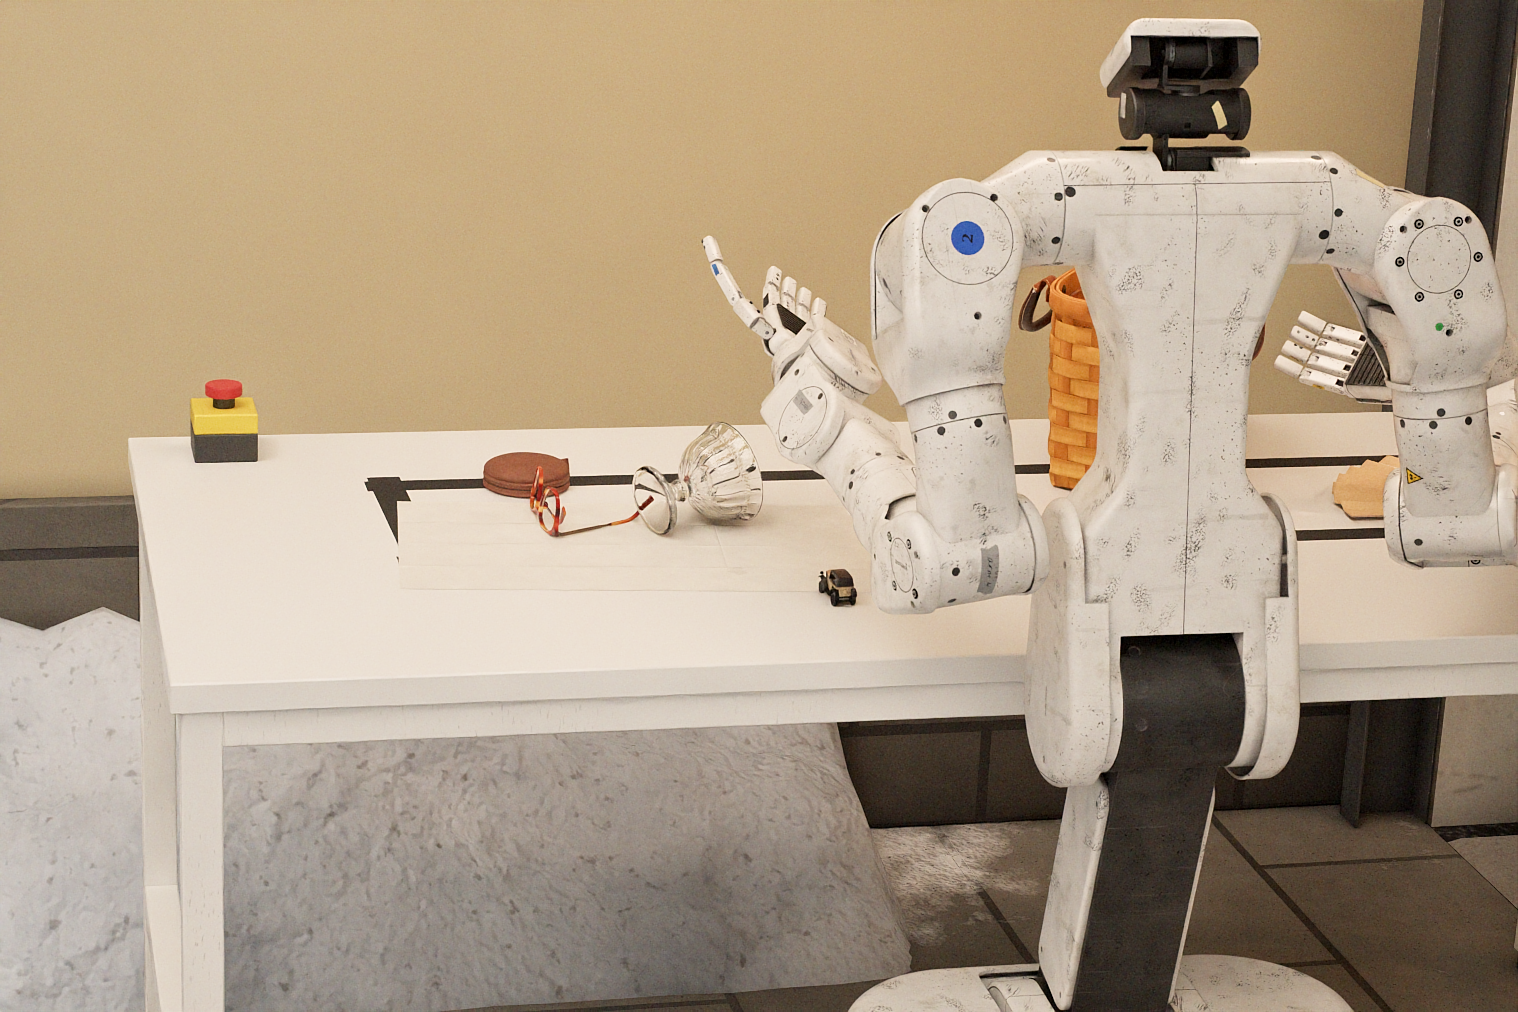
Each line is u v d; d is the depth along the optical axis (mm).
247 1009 4013
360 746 4179
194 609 3207
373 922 4082
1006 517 2953
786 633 3218
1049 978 3276
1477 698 4711
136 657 4167
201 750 3052
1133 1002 3244
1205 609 3049
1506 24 4445
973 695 3207
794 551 3453
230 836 4060
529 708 3110
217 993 3128
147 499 3524
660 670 3117
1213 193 2980
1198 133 3001
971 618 3282
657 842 4277
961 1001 3295
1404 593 3414
